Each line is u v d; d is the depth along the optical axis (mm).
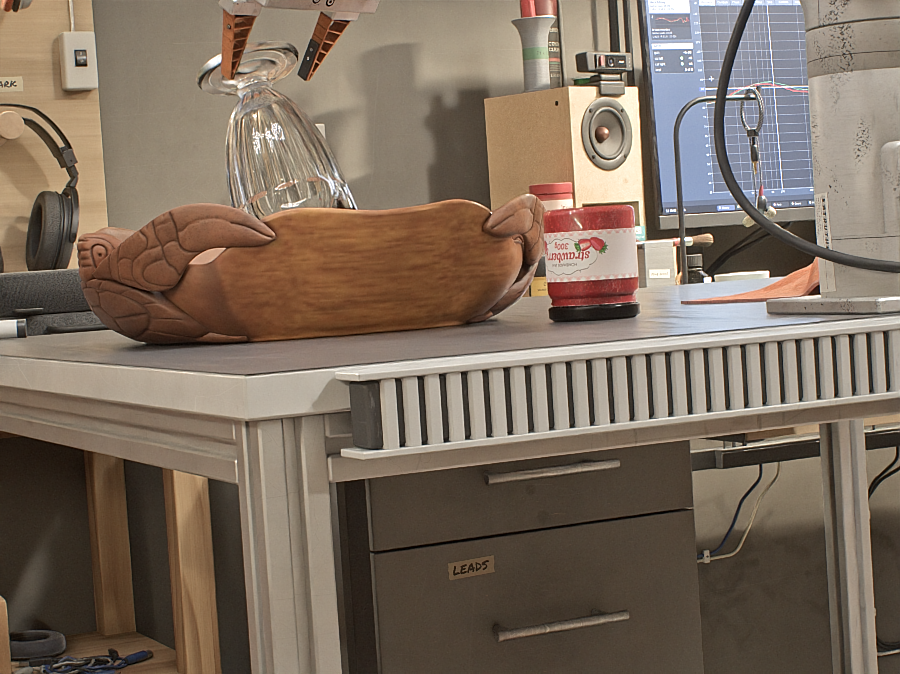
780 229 1261
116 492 2554
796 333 1104
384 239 1365
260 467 1006
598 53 2624
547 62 2663
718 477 3054
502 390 1022
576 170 2598
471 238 1403
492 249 1415
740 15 1287
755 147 2427
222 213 1327
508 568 2199
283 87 2724
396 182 2803
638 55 2983
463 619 2174
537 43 2653
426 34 2822
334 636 1024
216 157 2681
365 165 2781
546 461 2220
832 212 1237
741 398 1089
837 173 1231
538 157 2642
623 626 2267
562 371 1038
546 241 1383
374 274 1372
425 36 2822
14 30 2523
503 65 2879
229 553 2538
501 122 2691
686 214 2698
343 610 2208
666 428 1114
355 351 1152
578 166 2601
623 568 2267
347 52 2767
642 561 2278
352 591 2093
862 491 2243
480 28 2861
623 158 2655
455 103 2844
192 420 1097
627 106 2666
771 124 2765
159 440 1180
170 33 2650
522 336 1204
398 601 2138
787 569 3115
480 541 2183
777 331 1125
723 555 3054
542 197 2550
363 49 2778
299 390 1003
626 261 1369
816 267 1518
